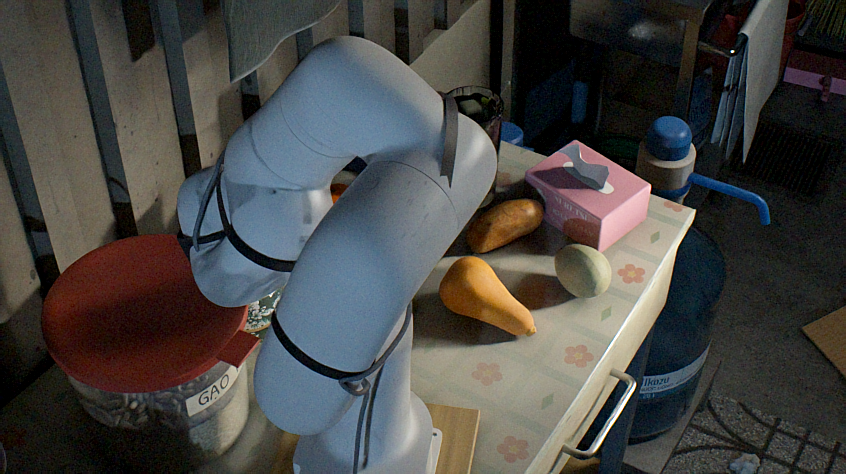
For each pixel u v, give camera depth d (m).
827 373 1.908
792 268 2.167
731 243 2.265
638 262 1.233
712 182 1.484
